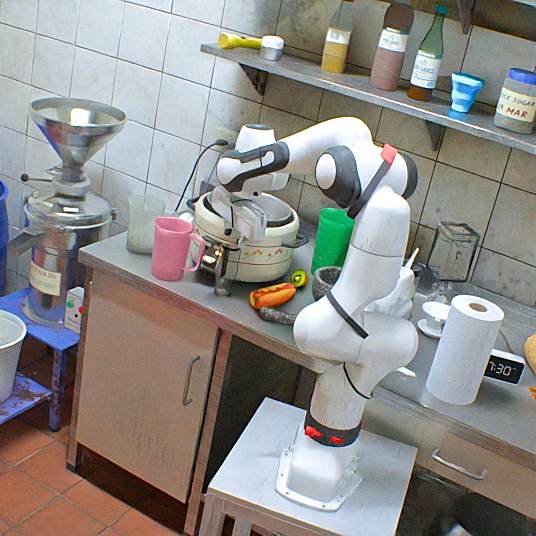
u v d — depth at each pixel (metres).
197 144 2.772
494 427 1.864
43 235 2.641
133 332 2.311
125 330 2.324
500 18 2.171
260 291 2.168
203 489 2.375
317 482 1.664
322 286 2.161
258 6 2.519
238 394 2.443
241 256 2.236
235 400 2.439
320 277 2.244
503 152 2.266
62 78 2.988
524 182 2.259
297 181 2.617
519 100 2.032
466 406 1.928
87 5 2.843
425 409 1.897
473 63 2.241
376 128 2.436
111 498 2.564
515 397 2.010
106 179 3.010
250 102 2.625
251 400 2.554
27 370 3.118
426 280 2.458
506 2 2.151
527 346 2.187
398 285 1.958
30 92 3.090
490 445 1.838
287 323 2.114
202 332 2.185
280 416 1.948
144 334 2.292
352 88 2.175
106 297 2.327
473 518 2.263
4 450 2.667
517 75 2.025
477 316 1.846
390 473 1.822
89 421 2.506
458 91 2.149
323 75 2.269
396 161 1.614
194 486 2.378
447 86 2.295
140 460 2.439
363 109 2.440
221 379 2.217
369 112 2.433
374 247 1.552
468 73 2.255
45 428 2.819
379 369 1.639
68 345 2.701
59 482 2.583
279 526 1.649
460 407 1.919
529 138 2.041
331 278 2.279
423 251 2.466
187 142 2.787
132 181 2.951
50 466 2.644
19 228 3.315
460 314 1.857
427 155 2.380
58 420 2.802
